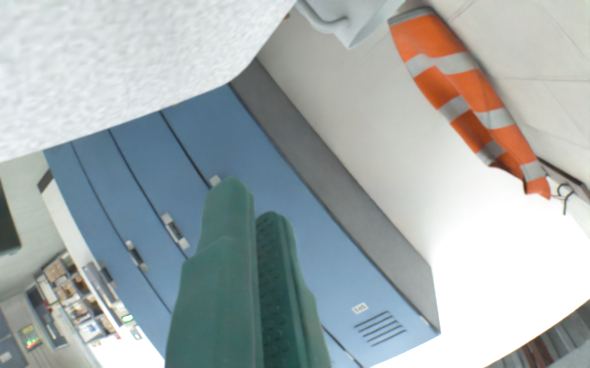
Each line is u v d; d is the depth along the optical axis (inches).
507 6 16.29
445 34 29.72
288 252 3.58
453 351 36.84
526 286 35.35
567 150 21.45
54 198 76.81
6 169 62.86
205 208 3.83
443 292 40.52
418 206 45.35
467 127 30.35
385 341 27.87
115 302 58.11
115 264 43.82
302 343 2.23
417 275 35.94
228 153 39.33
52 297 213.42
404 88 49.49
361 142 50.56
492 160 27.64
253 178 37.65
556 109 18.81
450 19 28.80
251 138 38.55
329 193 37.92
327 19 16.13
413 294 30.62
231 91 40.44
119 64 4.15
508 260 37.76
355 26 14.60
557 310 31.91
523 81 21.89
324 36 55.56
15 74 2.83
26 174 71.89
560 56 13.96
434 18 30.37
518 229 38.37
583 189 21.56
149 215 42.44
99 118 4.65
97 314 169.82
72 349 197.61
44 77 3.21
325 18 16.31
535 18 14.12
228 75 7.29
